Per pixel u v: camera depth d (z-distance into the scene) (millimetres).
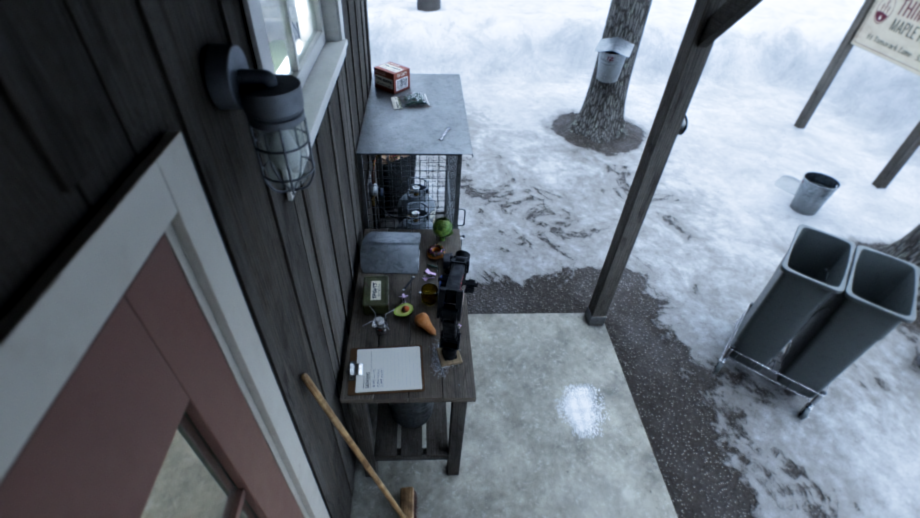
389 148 2427
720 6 1838
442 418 2355
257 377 911
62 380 414
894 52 4443
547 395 2744
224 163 820
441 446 2244
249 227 941
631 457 2472
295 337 1280
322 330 1628
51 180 434
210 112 765
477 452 2471
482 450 2480
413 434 2286
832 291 2234
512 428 2580
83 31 475
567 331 3114
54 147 429
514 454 2469
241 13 896
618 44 4441
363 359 1934
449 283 1673
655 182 2393
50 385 401
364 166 2775
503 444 2509
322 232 1636
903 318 2097
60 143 436
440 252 2403
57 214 441
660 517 2249
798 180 4626
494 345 3010
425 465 2410
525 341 3041
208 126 758
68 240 454
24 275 403
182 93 661
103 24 506
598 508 2273
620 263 2776
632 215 2534
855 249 2477
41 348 391
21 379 371
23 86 395
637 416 2655
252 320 955
